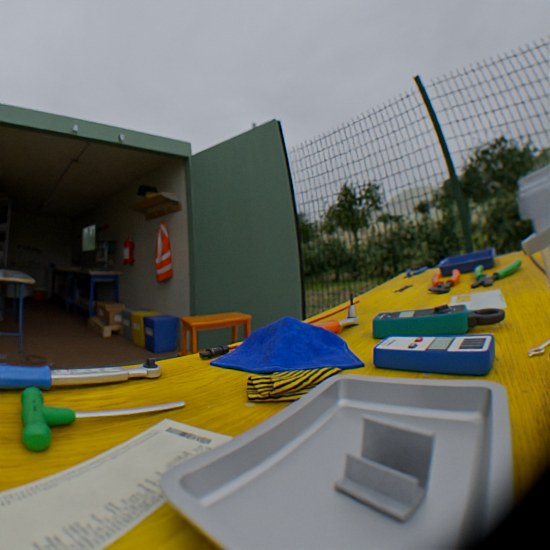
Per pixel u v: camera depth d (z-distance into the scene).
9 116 2.686
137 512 0.096
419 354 0.190
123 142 3.157
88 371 0.314
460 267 0.559
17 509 0.088
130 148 3.262
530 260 0.354
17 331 3.313
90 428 0.201
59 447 0.165
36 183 5.013
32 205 6.847
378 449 0.089
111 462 0.149
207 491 0.107
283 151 2.450
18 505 0.092
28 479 0.119
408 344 0.221
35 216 8.088
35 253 7.713
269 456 0.133
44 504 0.097
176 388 0.300
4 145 3.447
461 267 0.556
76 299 5.622
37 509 0.092
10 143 3.391
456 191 1.137
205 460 0.121
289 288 2.039
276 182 2.405
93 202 6.360
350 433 0.133
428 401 0.118
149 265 3.925
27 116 2.771
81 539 0.073
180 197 3.519
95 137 3.028
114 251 5.006
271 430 0.146
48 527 0.079
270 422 0.155
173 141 3.468
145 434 0.193
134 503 0.104
